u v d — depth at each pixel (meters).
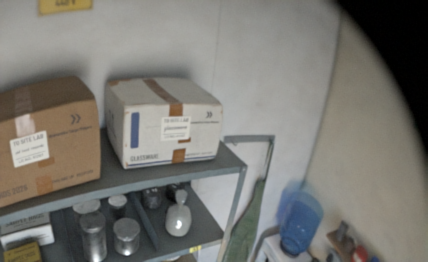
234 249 1.998
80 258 1.110
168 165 0.926
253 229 1.815
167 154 0.900
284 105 1.307
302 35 0.994
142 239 1.183
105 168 0.902
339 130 1.340
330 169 1.525
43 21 0.718
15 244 1.090
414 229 0.922
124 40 0.875
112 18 0.796
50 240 1.142
